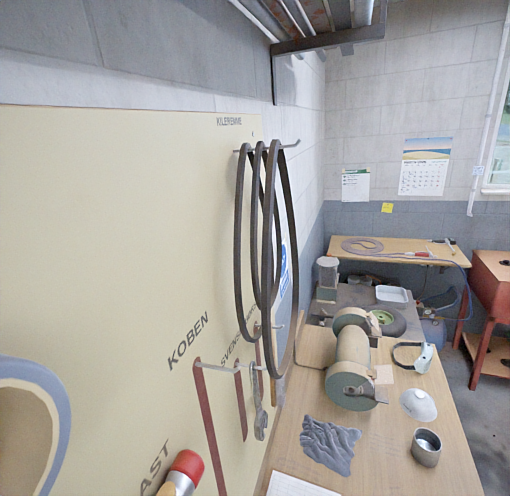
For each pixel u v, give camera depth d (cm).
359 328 121.0
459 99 186.1
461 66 179.8
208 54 48.5
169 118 32.7
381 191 223.0
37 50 22.9
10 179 18.0
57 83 24.6
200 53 46.1
